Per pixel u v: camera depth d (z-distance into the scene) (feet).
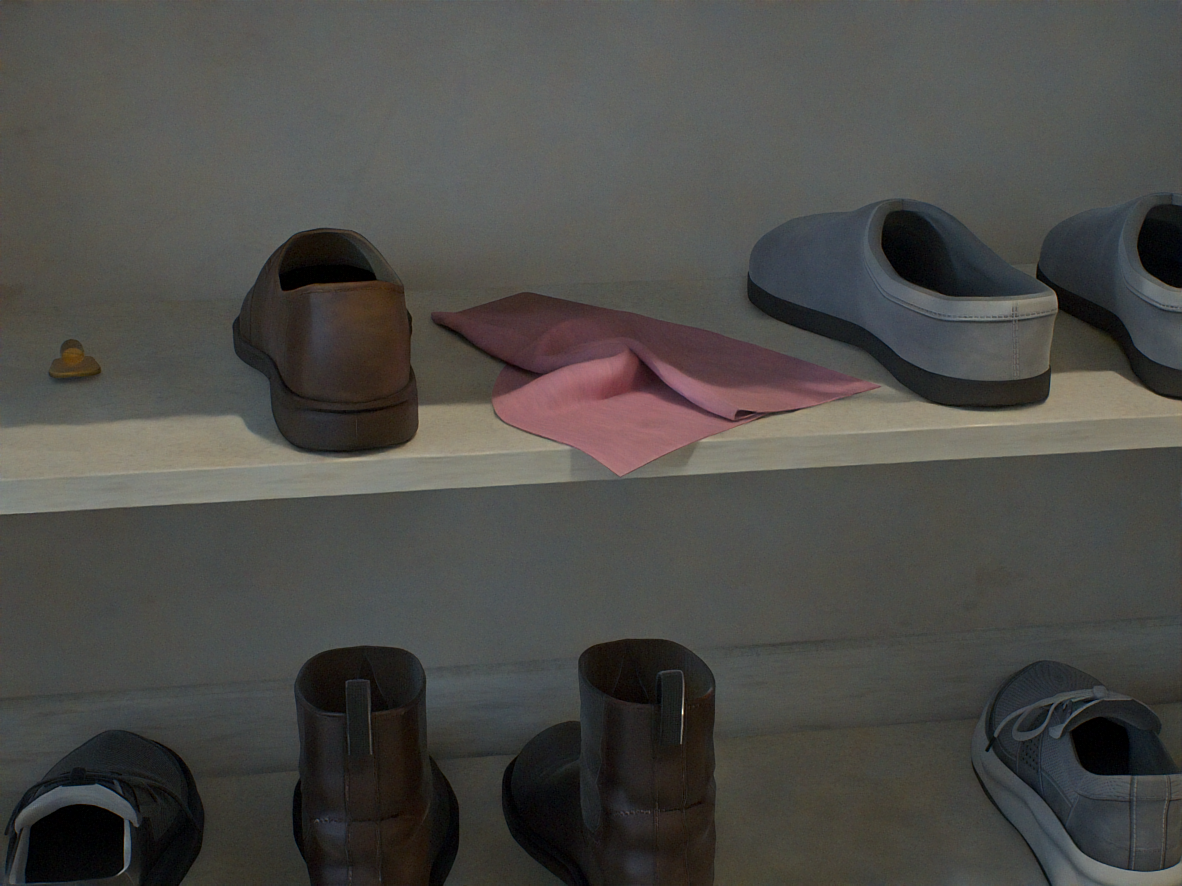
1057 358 3.387
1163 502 4.259
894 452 3.063
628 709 3.187
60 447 2.985
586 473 2.996
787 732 4.231
